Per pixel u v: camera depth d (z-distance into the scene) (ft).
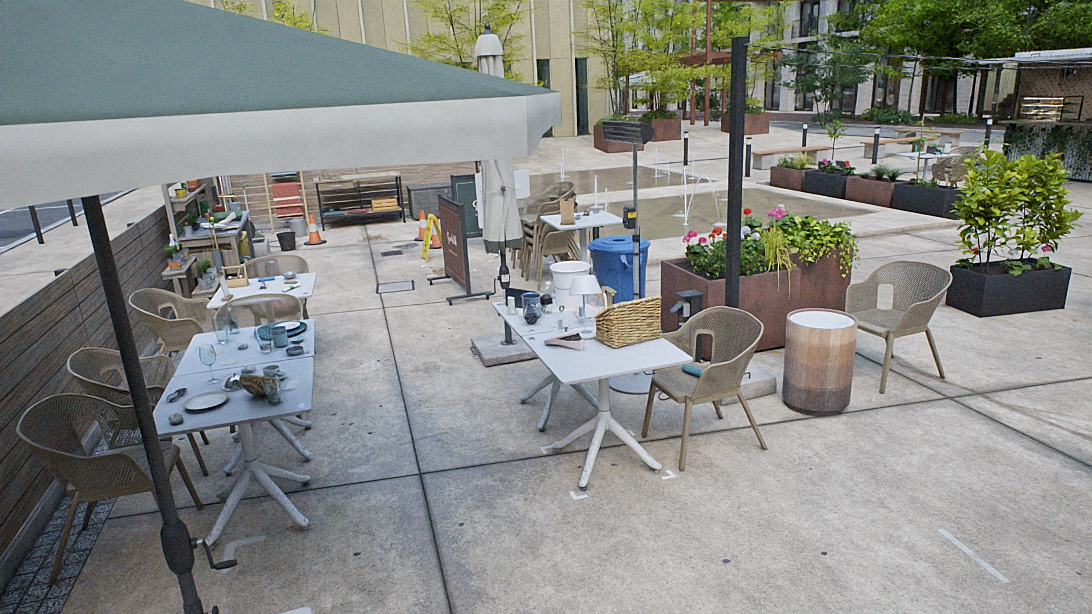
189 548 7.973
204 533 11.935
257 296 16.622
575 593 10.069
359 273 29.242
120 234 19.356
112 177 2.974
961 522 11.208
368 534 11.679
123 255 19.359
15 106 2.914
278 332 13.536
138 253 20.898
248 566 11.023
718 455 13.587
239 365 12.833
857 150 66.653
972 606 9.447
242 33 4.789
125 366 7.214
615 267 20.943
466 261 23.834
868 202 37.793
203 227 24.824
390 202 40.784
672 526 11.480
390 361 19.298
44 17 4.533
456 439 14.744
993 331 19.241
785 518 11.538
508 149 4.292
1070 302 21.258
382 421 15.738
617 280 21.077
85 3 5.140
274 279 18.901
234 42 4.549
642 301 12.682
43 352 13.422
